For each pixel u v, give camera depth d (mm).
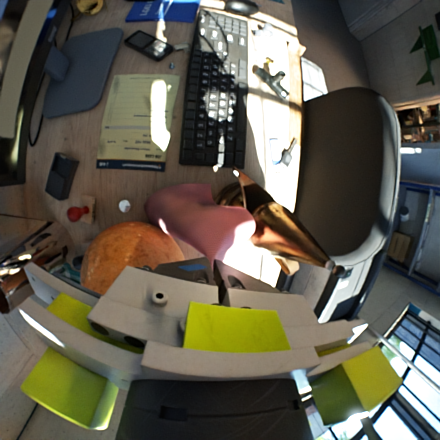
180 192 268
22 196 203
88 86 179
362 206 191
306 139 313
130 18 139
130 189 272
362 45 785
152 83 222
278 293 71
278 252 157
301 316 54
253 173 311
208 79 224
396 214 922
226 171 300
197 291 59
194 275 79
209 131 254
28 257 141
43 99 157
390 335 396
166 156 270
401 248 856
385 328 405
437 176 441
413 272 762
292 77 262
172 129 258
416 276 728
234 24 185
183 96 243
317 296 392
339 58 868
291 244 139
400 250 867
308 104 281
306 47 807
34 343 162
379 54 645
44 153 200
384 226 157
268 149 303
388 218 152
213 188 304
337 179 242
